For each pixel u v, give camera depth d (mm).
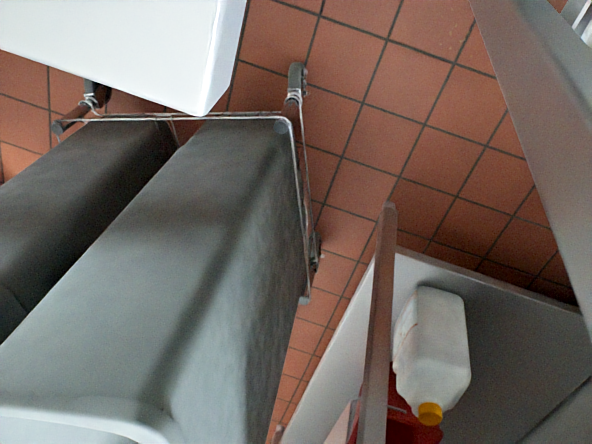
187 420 537
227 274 667
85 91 1166
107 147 992
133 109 1265
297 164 1105
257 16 1079
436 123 1149
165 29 203
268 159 907
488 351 1264
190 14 197
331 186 1297
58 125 1054
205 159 903
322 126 1203
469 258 1354
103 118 1041
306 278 1281
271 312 893
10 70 1261
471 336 1244
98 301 599
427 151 1194
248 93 1186
